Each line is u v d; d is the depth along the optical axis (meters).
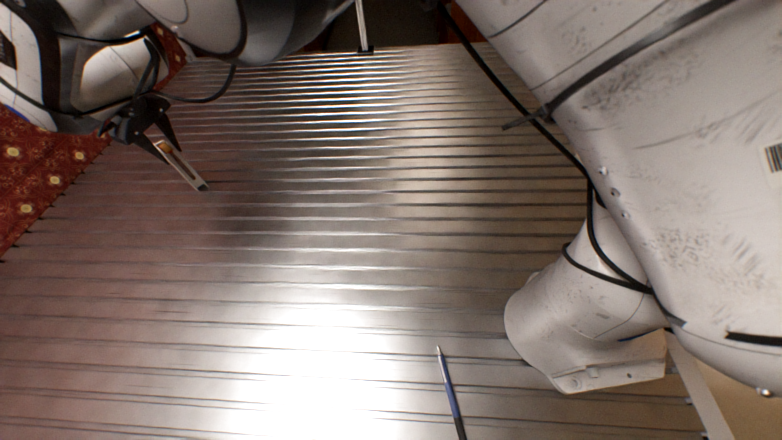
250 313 0.509
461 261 0.538
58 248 0.628
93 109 0.337
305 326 0.495
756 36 0.097
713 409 0.386
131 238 0.630
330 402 0.421
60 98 0.289
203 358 0.470
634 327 0.268
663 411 0.386
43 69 0.253
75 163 0.763
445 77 0.922
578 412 0.392
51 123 0.326
